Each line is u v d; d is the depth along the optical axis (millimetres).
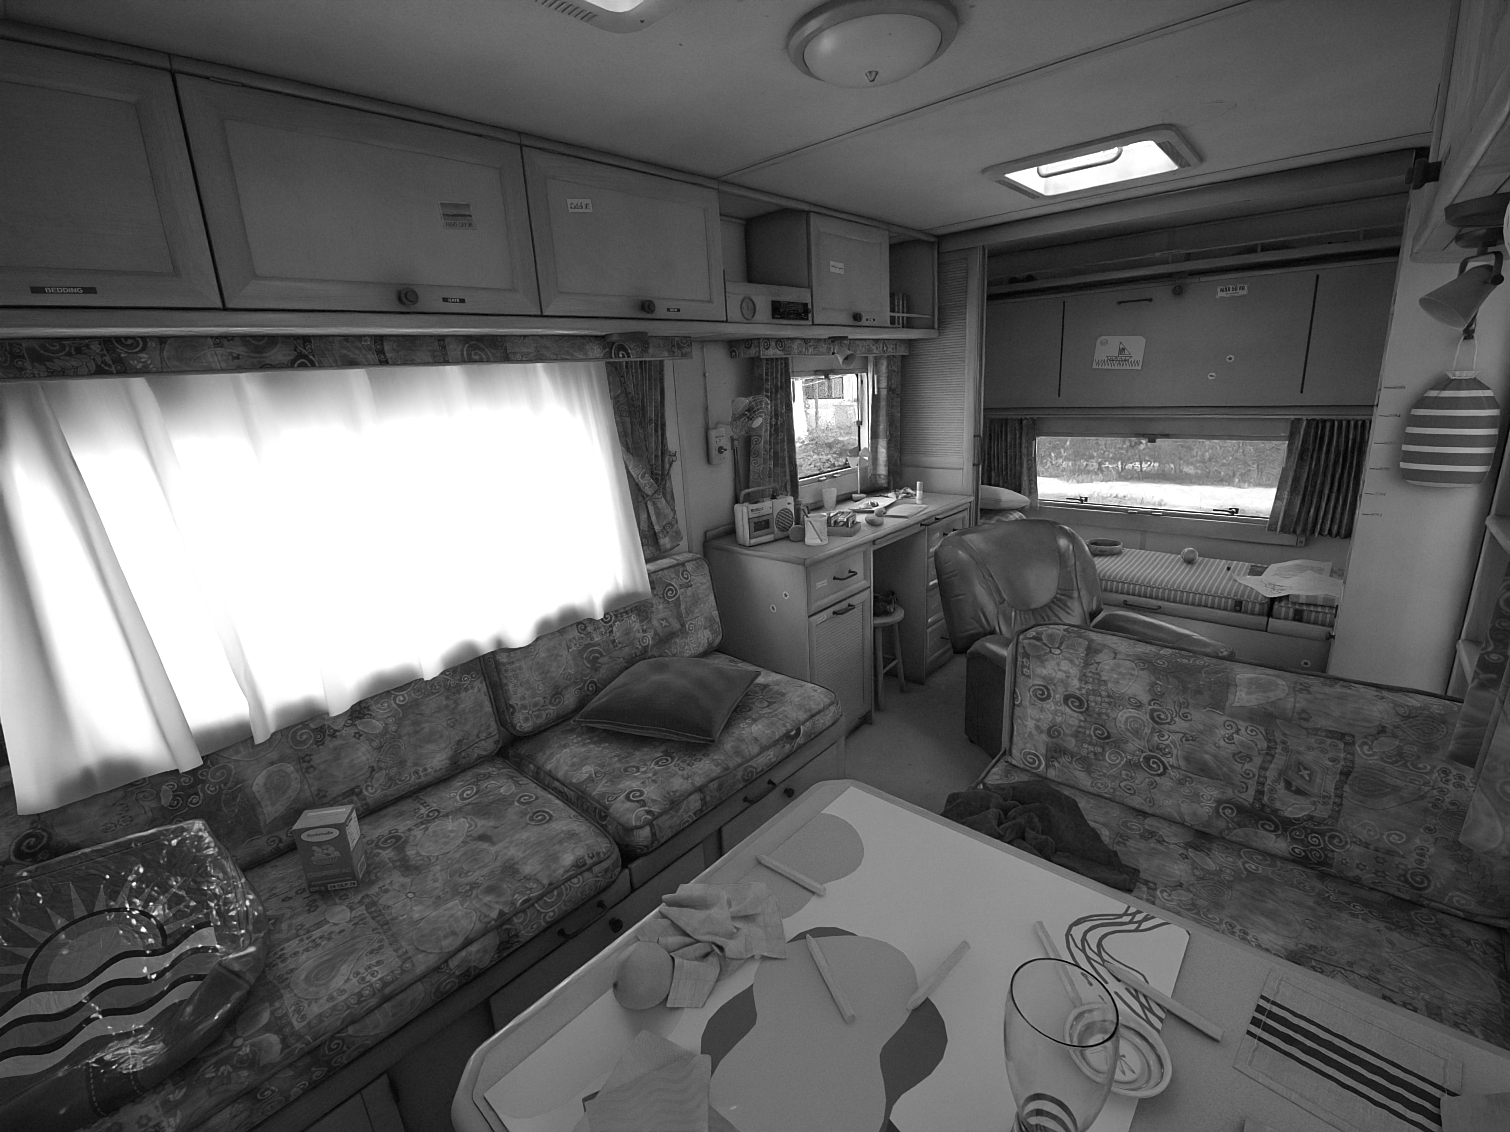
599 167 1595
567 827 1400
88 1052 873
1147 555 3061
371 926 1153
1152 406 3031
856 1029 686
